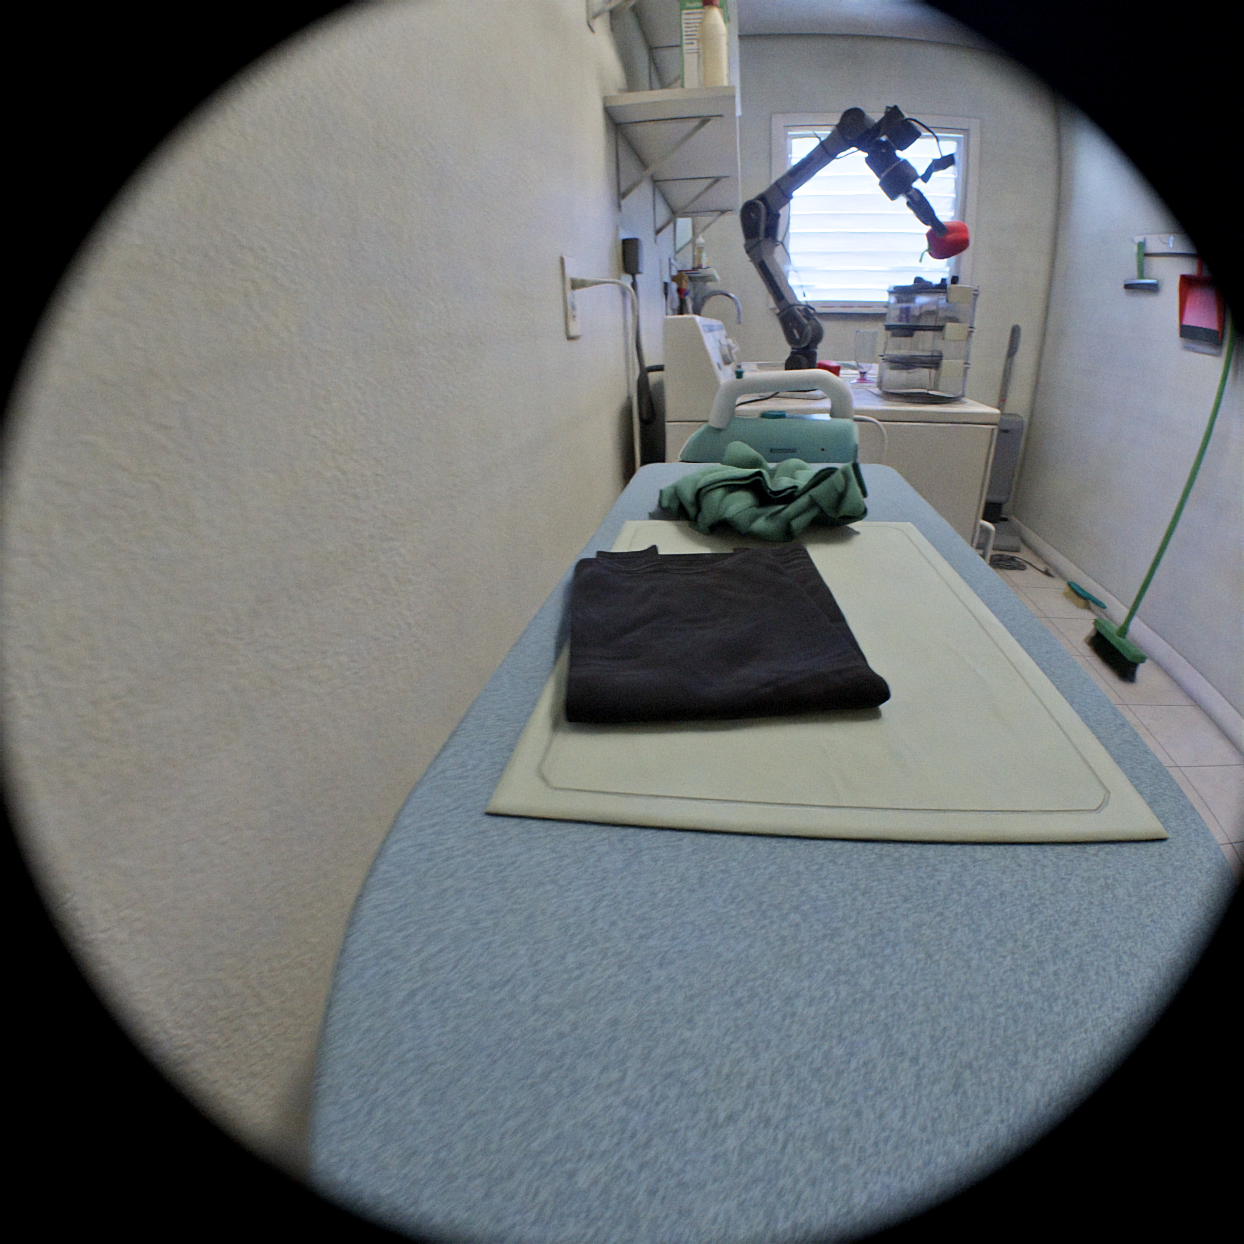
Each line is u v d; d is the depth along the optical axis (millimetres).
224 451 281
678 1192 128
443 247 484
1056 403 2612
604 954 193
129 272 212
